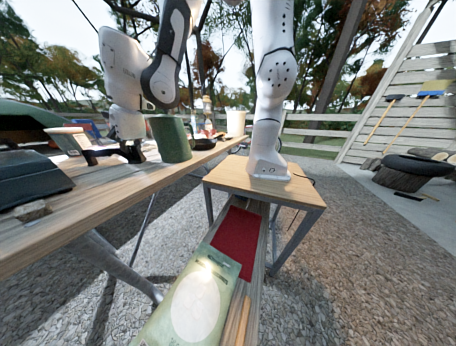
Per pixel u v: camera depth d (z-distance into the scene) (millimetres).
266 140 385
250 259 382
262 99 309
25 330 462
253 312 278
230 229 487
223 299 274
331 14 9112
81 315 506
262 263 376
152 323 228
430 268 686
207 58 13674
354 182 1695
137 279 480
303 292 591
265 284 620
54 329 468
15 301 535
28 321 483
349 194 1410
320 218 1053
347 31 3006
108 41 239
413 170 1323
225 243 431
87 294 569
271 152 409
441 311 522
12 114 2014
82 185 299
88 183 308
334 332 474
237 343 230
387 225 984
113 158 502
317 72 11403
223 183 399
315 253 770
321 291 594
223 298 275
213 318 241
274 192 354
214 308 254
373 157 2164
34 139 3057
